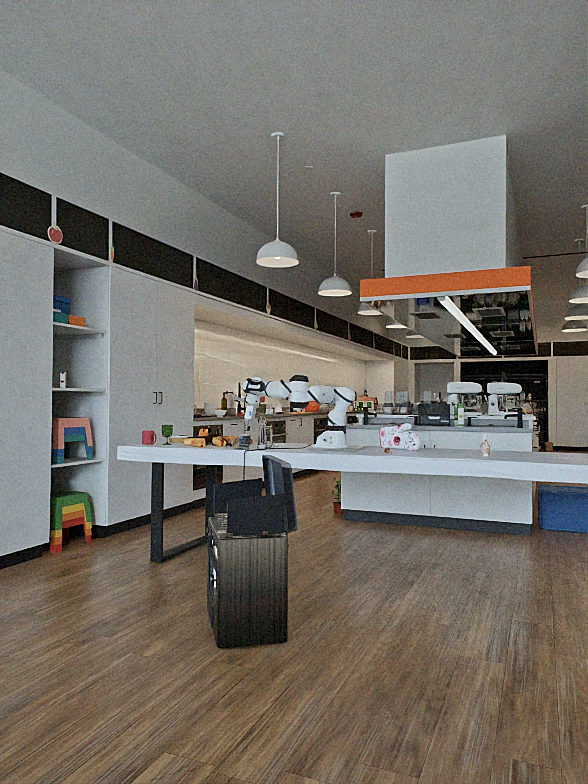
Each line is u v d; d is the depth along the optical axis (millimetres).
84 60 4436
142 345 5043
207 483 4621
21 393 3880
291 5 3810
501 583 3543
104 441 4661
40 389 4024
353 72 4557
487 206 5646
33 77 4677
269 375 8974
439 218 5816
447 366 15388
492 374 14952
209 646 2605
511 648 2612
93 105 5092
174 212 6678
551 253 9986
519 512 4820
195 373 7057
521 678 2332
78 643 2643
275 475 3067
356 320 13210
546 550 4351
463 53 4321
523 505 4809
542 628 2848
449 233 5775
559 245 9486
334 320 9738
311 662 2450
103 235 4618
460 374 14598
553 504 5047
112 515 4686
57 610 3057
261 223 8342
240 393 7190
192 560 4005
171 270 5455
